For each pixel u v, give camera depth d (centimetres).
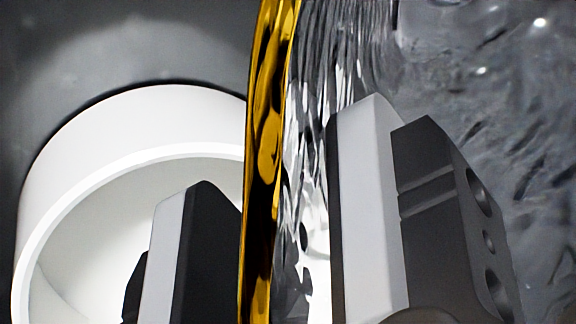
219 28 28.3
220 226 13.3
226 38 28.5
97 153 25.3
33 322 26.7
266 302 11.1
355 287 10.2
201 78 28.8
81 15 27.2
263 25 9.7
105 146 25.4
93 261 30.0
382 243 10.4
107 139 25.7
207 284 12.4
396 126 12.6
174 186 29.5
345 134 12.0
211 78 28.9
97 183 24.4
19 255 25.2
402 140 12.0
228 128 25.9
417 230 10.8
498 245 11.4
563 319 8.3
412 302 10.2
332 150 12.0
